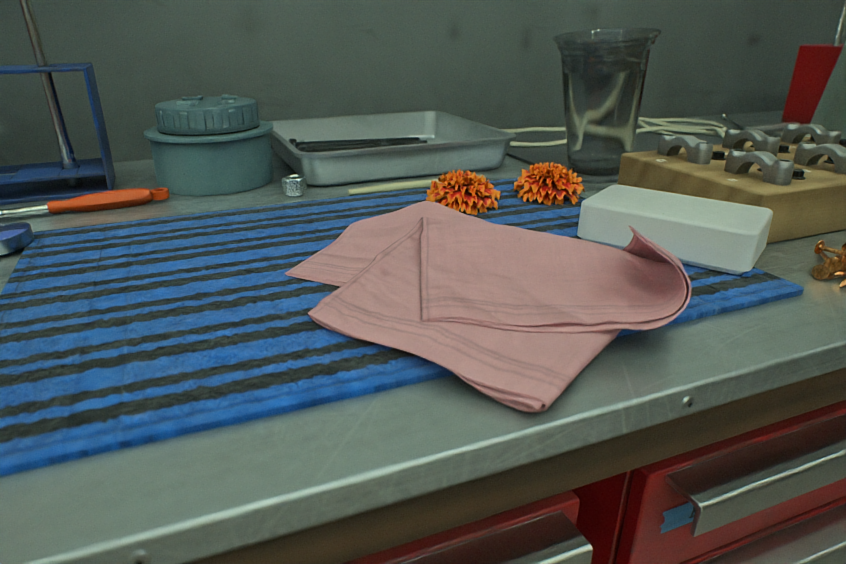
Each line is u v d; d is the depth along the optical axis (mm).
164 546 185
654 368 266
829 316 312
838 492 415
